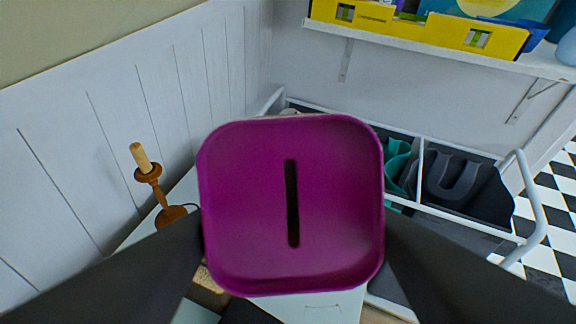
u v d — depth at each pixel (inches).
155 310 2.79
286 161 7.26
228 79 29.96
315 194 4.23
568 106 29.24
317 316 17.02
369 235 4.33
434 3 25.09
